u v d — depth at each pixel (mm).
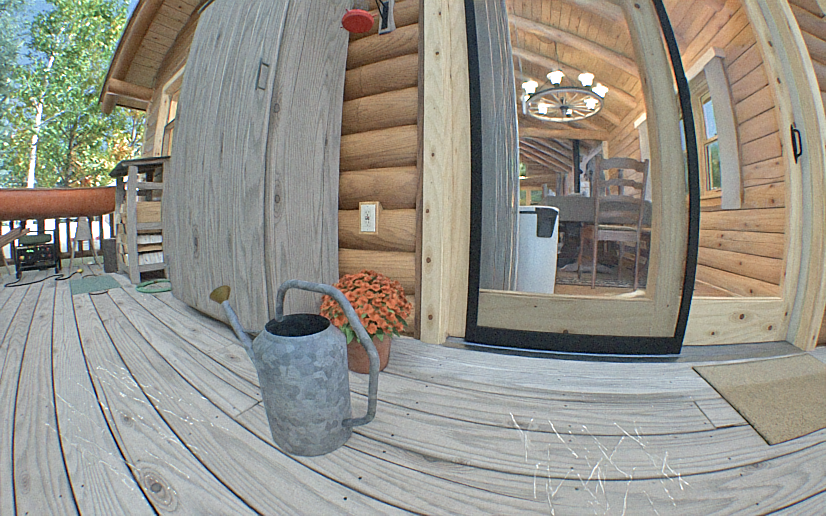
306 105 907
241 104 823
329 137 1056
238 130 832
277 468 401
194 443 400
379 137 1106
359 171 1188
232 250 877
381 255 1165
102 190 1927
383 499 365
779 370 384
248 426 505
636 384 631
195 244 1004
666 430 410
